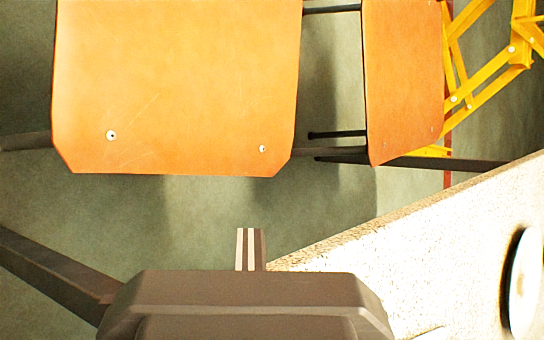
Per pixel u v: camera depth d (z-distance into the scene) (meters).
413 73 1.096
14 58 0.862
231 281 0.186
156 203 1.113
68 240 0.959
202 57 0.623
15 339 0.894
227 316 0.171
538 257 0.841
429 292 0.517
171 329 0.164
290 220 1.498
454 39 1.975
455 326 0.586
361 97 1.773
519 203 0.780
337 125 1.664
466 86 1.797
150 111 0.568
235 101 0.673
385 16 0.979
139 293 0.177
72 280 0.456
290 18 0.745
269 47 0.717
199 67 0.620
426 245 0.502
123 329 0.174
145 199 1.090
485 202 0.644
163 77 0.579
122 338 0.176
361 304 0.176
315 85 1.552
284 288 0.183
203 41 0.623
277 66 0.732
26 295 0.904
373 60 0.948
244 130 0.690
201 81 0.624
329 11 1.385
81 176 0.971
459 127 2.554
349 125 1.723
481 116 2.814
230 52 0.660
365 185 1.837
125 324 0.173
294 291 0.181
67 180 0.950
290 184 1.486
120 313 0.173
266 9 0.707
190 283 0.184
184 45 0.600
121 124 0.540
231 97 0.667
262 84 0.711
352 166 1.756
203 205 1.222
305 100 1.517
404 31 1.049
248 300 0.176
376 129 0.974
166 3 0.576
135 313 0.171
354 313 0.173
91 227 0.995
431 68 1.165
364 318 0.174
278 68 0.733
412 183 2.154
